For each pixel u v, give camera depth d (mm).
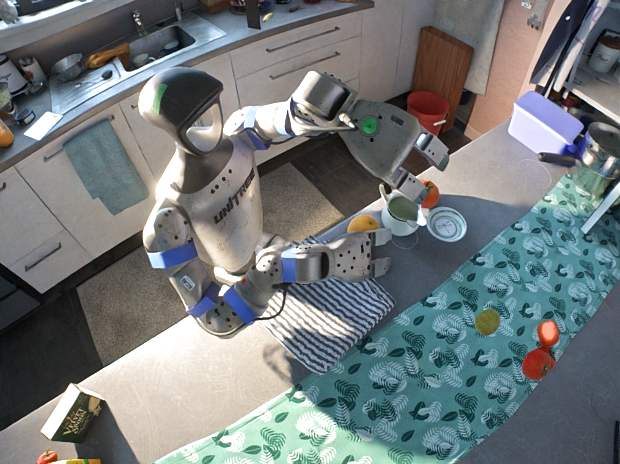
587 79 1578
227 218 666
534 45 1513
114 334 1591
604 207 686
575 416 537
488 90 1959
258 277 550
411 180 435
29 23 1161
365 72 1942
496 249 762
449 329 665
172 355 653
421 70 2172
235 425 577
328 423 577
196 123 1464
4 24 1158
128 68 1514
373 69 2016
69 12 1223
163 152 1520
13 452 527
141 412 584
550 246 759
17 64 1249
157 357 650
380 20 1754
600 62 1629
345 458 540
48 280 1518
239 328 564
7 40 1160
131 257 1847
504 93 1868
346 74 1866
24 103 1234
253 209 752
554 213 814
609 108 1450
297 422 580
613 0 1340
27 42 1204
